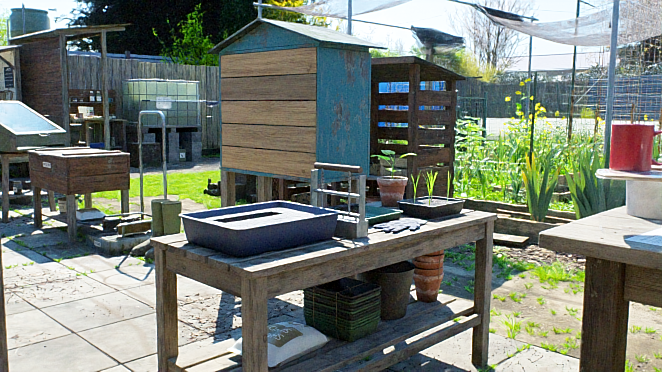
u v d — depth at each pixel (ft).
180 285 11.382
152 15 69.808
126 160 15.691
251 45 9.898
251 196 20.685
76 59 33.830
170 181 26.339
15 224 17.023
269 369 5.966
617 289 3.863
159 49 64.227
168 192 23.087
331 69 9.008
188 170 31.565
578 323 9.589
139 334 8.925
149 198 22.061
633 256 3.640
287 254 5.533
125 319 9.559
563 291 11.234
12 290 10.992
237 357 6.249
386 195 8.187
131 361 8.023
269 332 6.366
